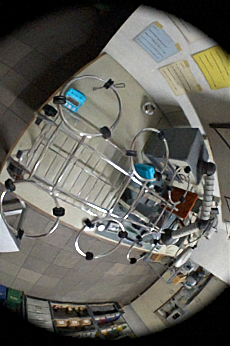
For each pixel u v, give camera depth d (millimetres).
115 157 554
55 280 1407
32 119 393
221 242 1365
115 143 543
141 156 609
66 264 1433
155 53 322
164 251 931
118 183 583
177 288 2062
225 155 499
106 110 500
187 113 506
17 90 878
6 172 384
